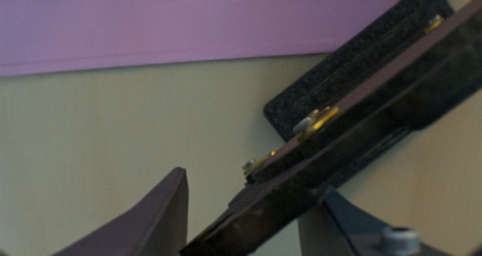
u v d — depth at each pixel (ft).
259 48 0.922
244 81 0.934
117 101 0.950
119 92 0.949
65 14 0.935
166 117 0.948
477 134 0.920
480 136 0.920
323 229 0.366
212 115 0.943
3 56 0.948
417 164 0.931
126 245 0.304
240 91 0.936
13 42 0.945
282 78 0.930
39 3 0.935
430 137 0.925
